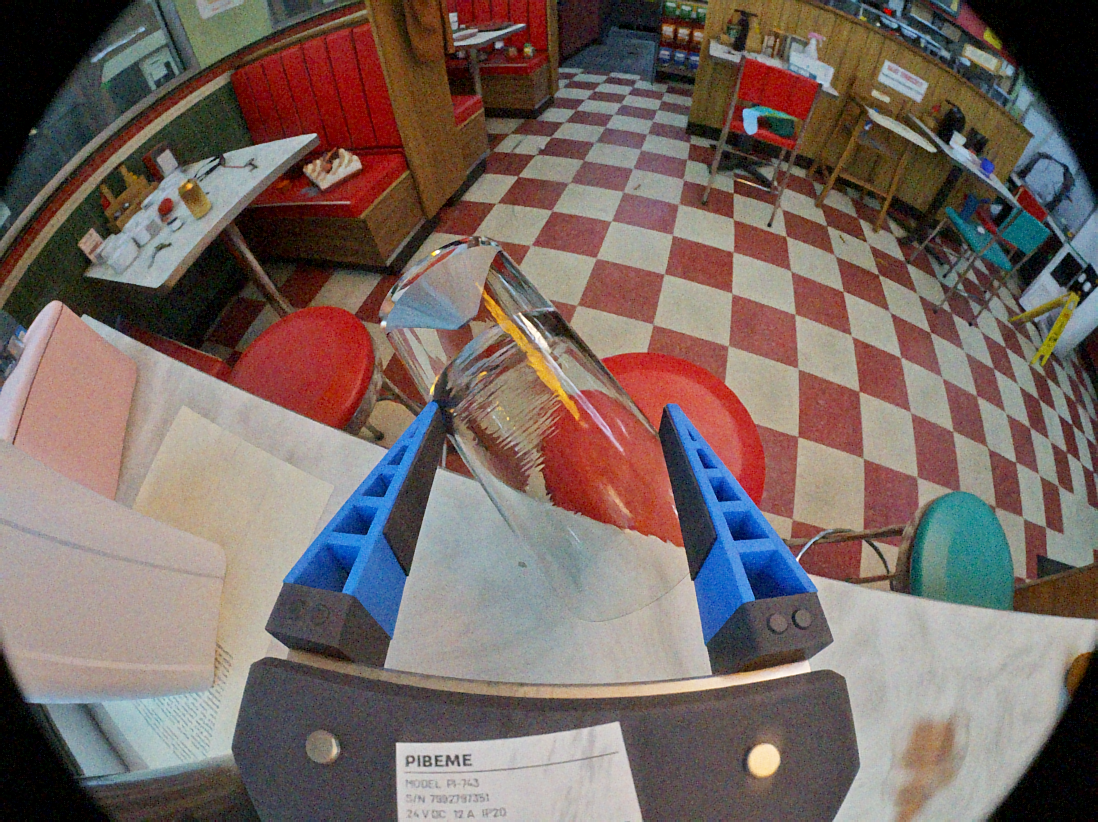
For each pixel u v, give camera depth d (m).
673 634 0.184
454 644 0.185
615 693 0.063
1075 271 1.319
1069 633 0.115
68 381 0.184
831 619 0.177
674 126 2.316
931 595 0.388
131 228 0.752
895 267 1.639
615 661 0.179
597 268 1.581
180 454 0.240
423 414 0.128
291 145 0.885
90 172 0.645
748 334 1.407
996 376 1.297
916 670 0.152
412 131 1.270
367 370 0.613
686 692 0.051
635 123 2.323
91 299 0.881
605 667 0.178
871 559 0.996
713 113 2.045
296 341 0.621
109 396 0.238
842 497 1.100
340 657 0.066
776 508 1.103
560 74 2.992
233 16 0.819
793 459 1.172
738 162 1.981
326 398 0.569
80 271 0.785
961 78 0.874
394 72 1.017
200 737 0.144
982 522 0.412
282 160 0.832
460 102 1.581
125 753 0.120
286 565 0.203
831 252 1.661
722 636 0.075
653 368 0.567
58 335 0.173
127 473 0.233
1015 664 0.128
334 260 1.562
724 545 0.081
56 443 0.161
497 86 2.155
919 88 1.143
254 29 0.974
